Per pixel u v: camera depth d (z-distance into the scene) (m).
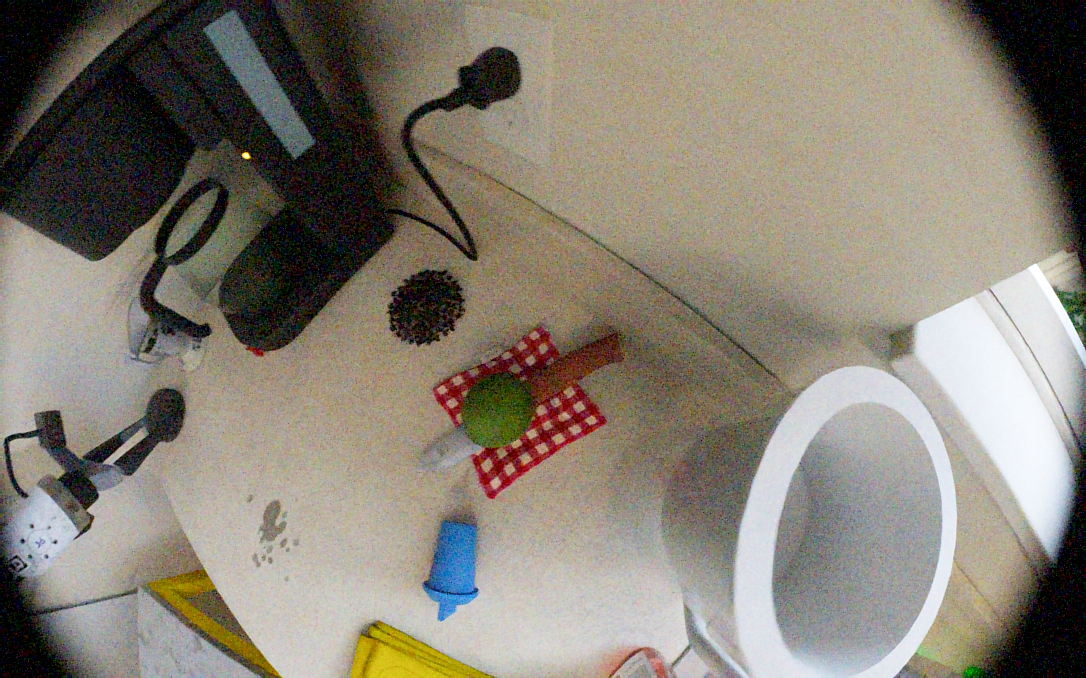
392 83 0.269
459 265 0.391
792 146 0.110
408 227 0.413
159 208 0.174
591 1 0.113
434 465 0.310
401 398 0.342
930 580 0.069
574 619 0.269
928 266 0.091
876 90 0.066
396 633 0.259
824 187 0.112
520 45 0.155
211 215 0.222
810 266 0.148
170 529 0.531
